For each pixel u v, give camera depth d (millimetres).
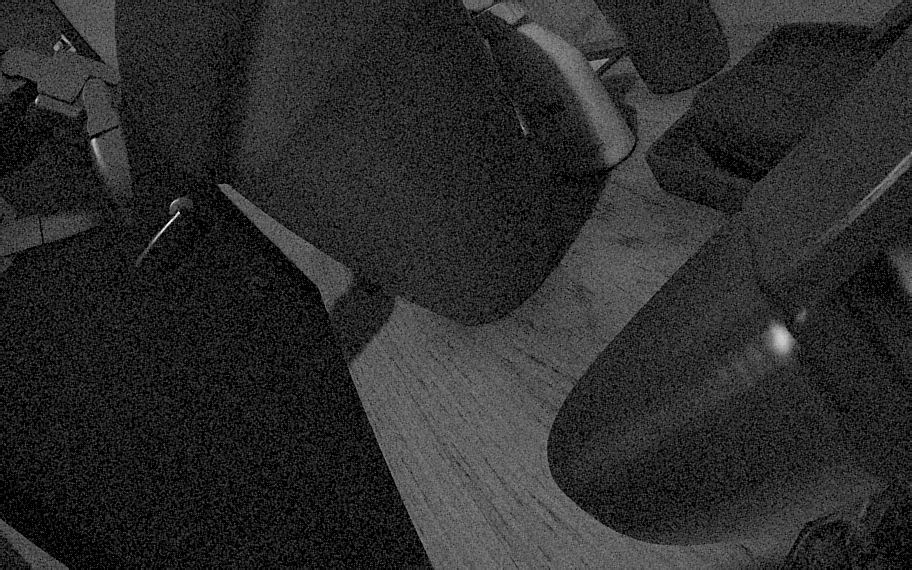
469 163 211
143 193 796
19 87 150
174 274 859
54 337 796
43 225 178
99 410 868
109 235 792
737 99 184
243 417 986
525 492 184
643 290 218
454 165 207
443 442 233
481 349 266
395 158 195
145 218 810
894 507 77
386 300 382
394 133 190
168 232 783
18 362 774
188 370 918
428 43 185
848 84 143
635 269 231
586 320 230
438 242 225
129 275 827
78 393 842
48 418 827
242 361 953
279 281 935
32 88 159
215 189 756
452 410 246
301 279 850
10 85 147
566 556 153
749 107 177
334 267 519
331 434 1066
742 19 326
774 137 165
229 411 971
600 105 284
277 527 1091
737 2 316
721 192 201
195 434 958
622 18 299
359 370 333
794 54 245
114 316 835
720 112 192
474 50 206
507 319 269
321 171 193
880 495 81
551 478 181
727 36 331
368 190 201
